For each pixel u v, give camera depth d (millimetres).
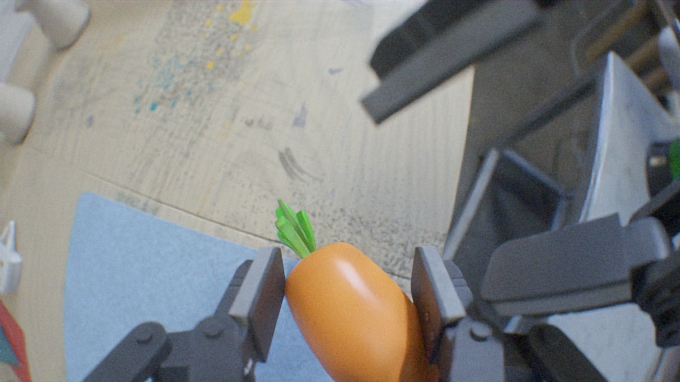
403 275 197
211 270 195
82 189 212
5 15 184
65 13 203
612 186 338
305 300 93
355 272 95
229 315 70
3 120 176
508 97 1158
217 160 213
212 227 204
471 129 1133
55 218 208
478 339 58
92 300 190
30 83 242
